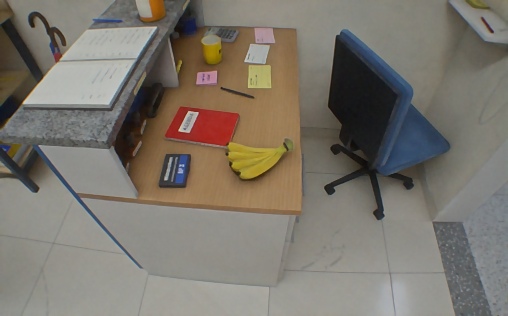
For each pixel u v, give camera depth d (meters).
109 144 0.631
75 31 1.464
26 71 1.593
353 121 1.226
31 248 1.458
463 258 1.429
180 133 0.937
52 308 1.270
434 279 1.368
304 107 1.797
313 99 1.744
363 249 1.485
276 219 0.825
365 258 1.454
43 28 1.450
